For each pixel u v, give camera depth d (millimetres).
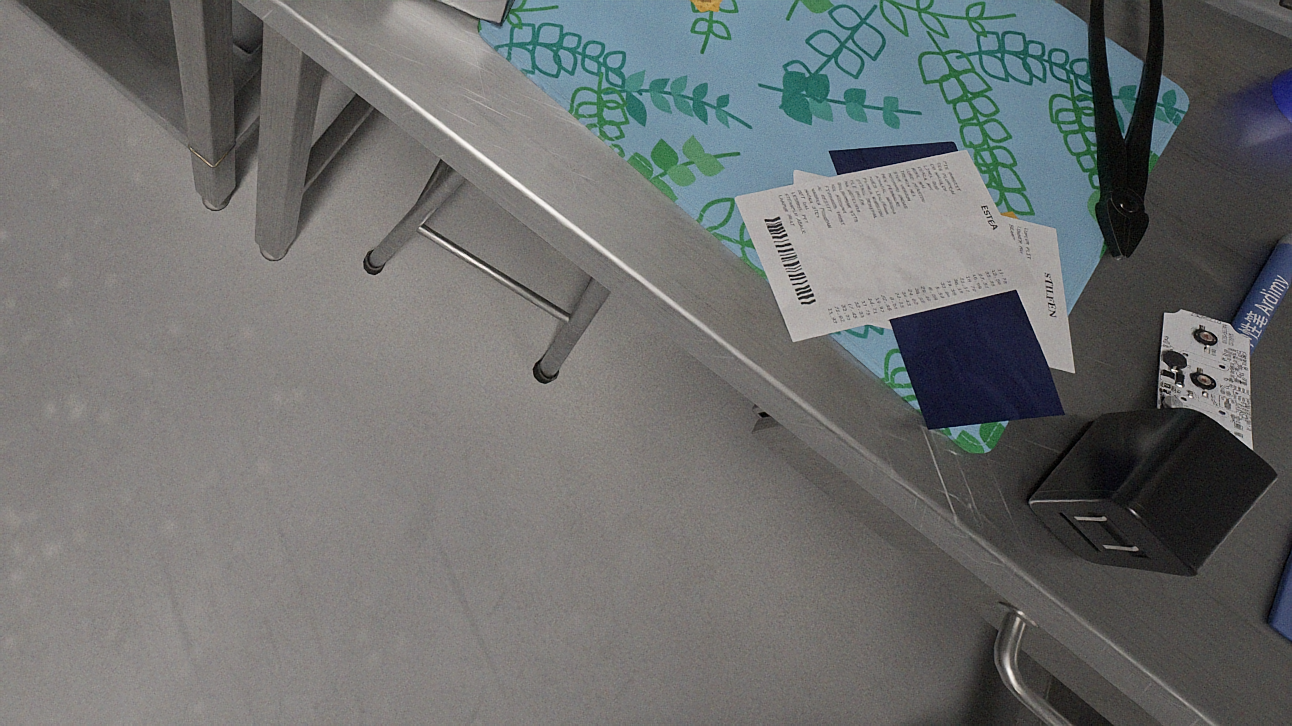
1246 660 493
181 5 815
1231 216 592
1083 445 513
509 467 1196
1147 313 562
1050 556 502
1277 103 627
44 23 1200
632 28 616
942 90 611
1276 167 609
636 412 1235
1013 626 592
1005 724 1120
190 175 1330
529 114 590
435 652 1106
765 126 592
